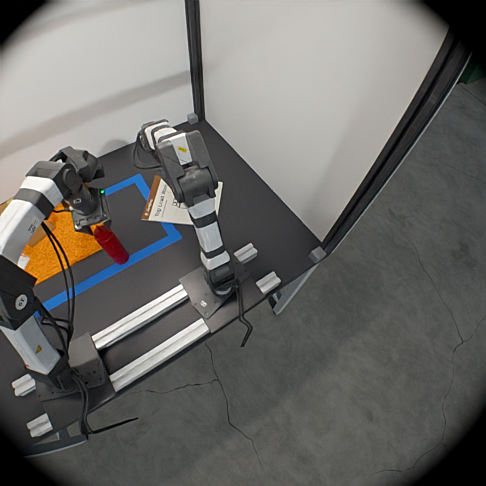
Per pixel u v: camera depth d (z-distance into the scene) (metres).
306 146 0.783
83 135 1.015
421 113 0.426
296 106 0.734
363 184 0.623
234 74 0.898
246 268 0.836
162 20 0.851
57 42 0.715
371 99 0.534
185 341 0.737
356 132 0.611
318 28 0.544
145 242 0.932
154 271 0.880
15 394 0.667
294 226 0.989
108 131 1.069
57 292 0.828
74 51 0.768
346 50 0.520
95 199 0.656
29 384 0.652
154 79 1.012
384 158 0.541
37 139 0.910
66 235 0.929
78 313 0.799
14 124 0.818
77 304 0.813
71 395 0.645
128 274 0.871
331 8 0.490
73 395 0.645
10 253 0.399
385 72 0.477
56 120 0.904
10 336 0.445
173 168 0.508
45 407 0.623
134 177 1.078
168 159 0.503
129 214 0.988
